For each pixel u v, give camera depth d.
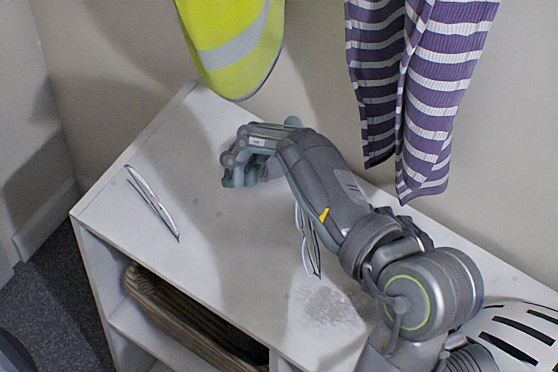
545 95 1.290
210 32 1.280
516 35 1.245
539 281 1.591
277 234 1.596
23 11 1.920
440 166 1.423
